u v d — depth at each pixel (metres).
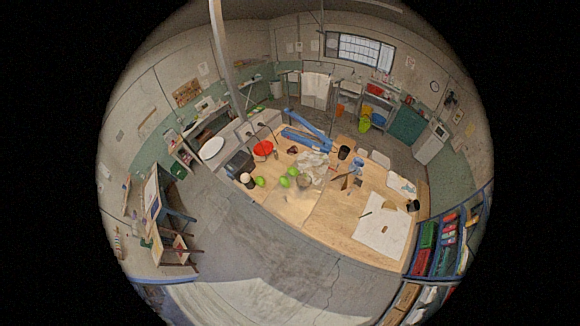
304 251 1.105
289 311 0.637
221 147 0.774
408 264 0.713
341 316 0.509
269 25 1.294
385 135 2.130
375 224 0.523
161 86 0.599
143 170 0.820
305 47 1.705
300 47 1.747
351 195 0.639
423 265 0.429
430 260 0.442
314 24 1.056
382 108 1.959
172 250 0.515
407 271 0.649
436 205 0.897
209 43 0.796
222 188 1.570
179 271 0.512
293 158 0.805
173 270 0.436
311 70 2.213
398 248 0.405
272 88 2.829
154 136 0.916
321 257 1.051
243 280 0.871
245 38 1.270
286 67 2.424
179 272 0.498
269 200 0.648
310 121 2.356
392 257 0.385
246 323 0.425
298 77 2.304
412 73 0.836
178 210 1.318
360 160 0.670
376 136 2.096
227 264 0.971
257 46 1.671
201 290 0.622
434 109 0.923
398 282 0.599
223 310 0.501
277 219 1.326
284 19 1.070
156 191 0.724
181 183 1.633
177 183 1.635
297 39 1.563
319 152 0.785
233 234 1.206
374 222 0.531
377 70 1.358
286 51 1.972
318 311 0.617
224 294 0.692
